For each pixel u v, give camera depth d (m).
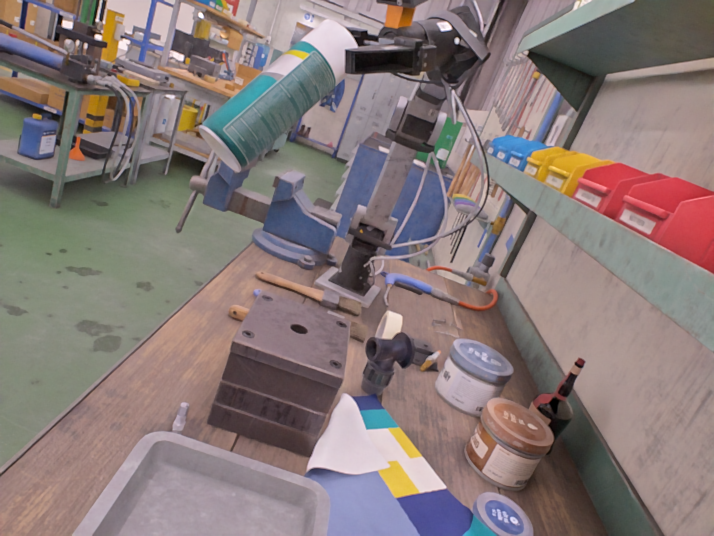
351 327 0.941
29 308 2.064
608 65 1.134
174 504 0.476
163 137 4.849
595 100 1.309
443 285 1.443
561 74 1.319
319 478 0.576
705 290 0.341
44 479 0.454
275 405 0.580
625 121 1.093
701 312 0.337
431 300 1.286
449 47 0.639
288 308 0.661
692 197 0.535
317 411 0.581
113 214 3.262
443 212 2.899
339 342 0.626
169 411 0.590
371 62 0.566
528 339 1.147
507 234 1.706
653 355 0.726
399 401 0.790
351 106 9.244
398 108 0.899
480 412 0.829
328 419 0.684
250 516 0.494
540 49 1.244
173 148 4.740
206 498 0.495
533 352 1.096
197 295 0.870
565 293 1.070
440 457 0.696
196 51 6.963
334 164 8.626
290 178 1.173
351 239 1.091
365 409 0.736
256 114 0.511
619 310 0.851
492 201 1.927
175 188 4.233
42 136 3.051
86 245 2.741
